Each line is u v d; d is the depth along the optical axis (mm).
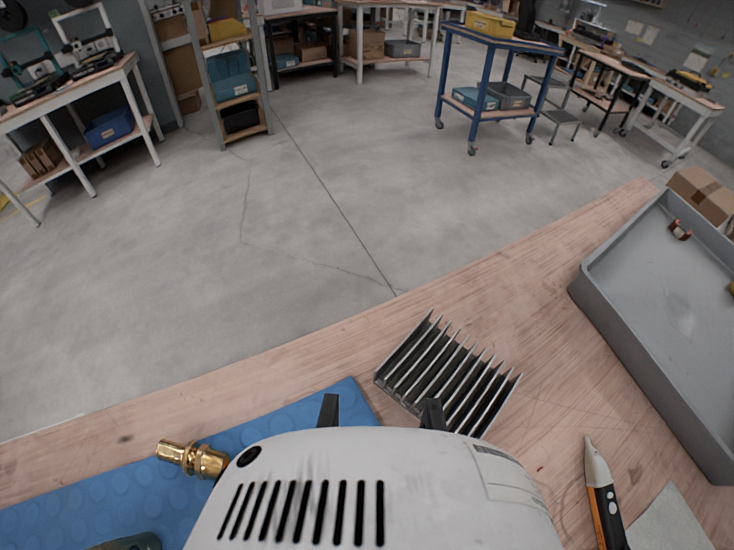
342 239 1481
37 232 1580
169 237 1501
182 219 1584
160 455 176
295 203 1636
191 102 2453
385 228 1525
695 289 298
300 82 2842
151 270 1364
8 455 169
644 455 185
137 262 1396
